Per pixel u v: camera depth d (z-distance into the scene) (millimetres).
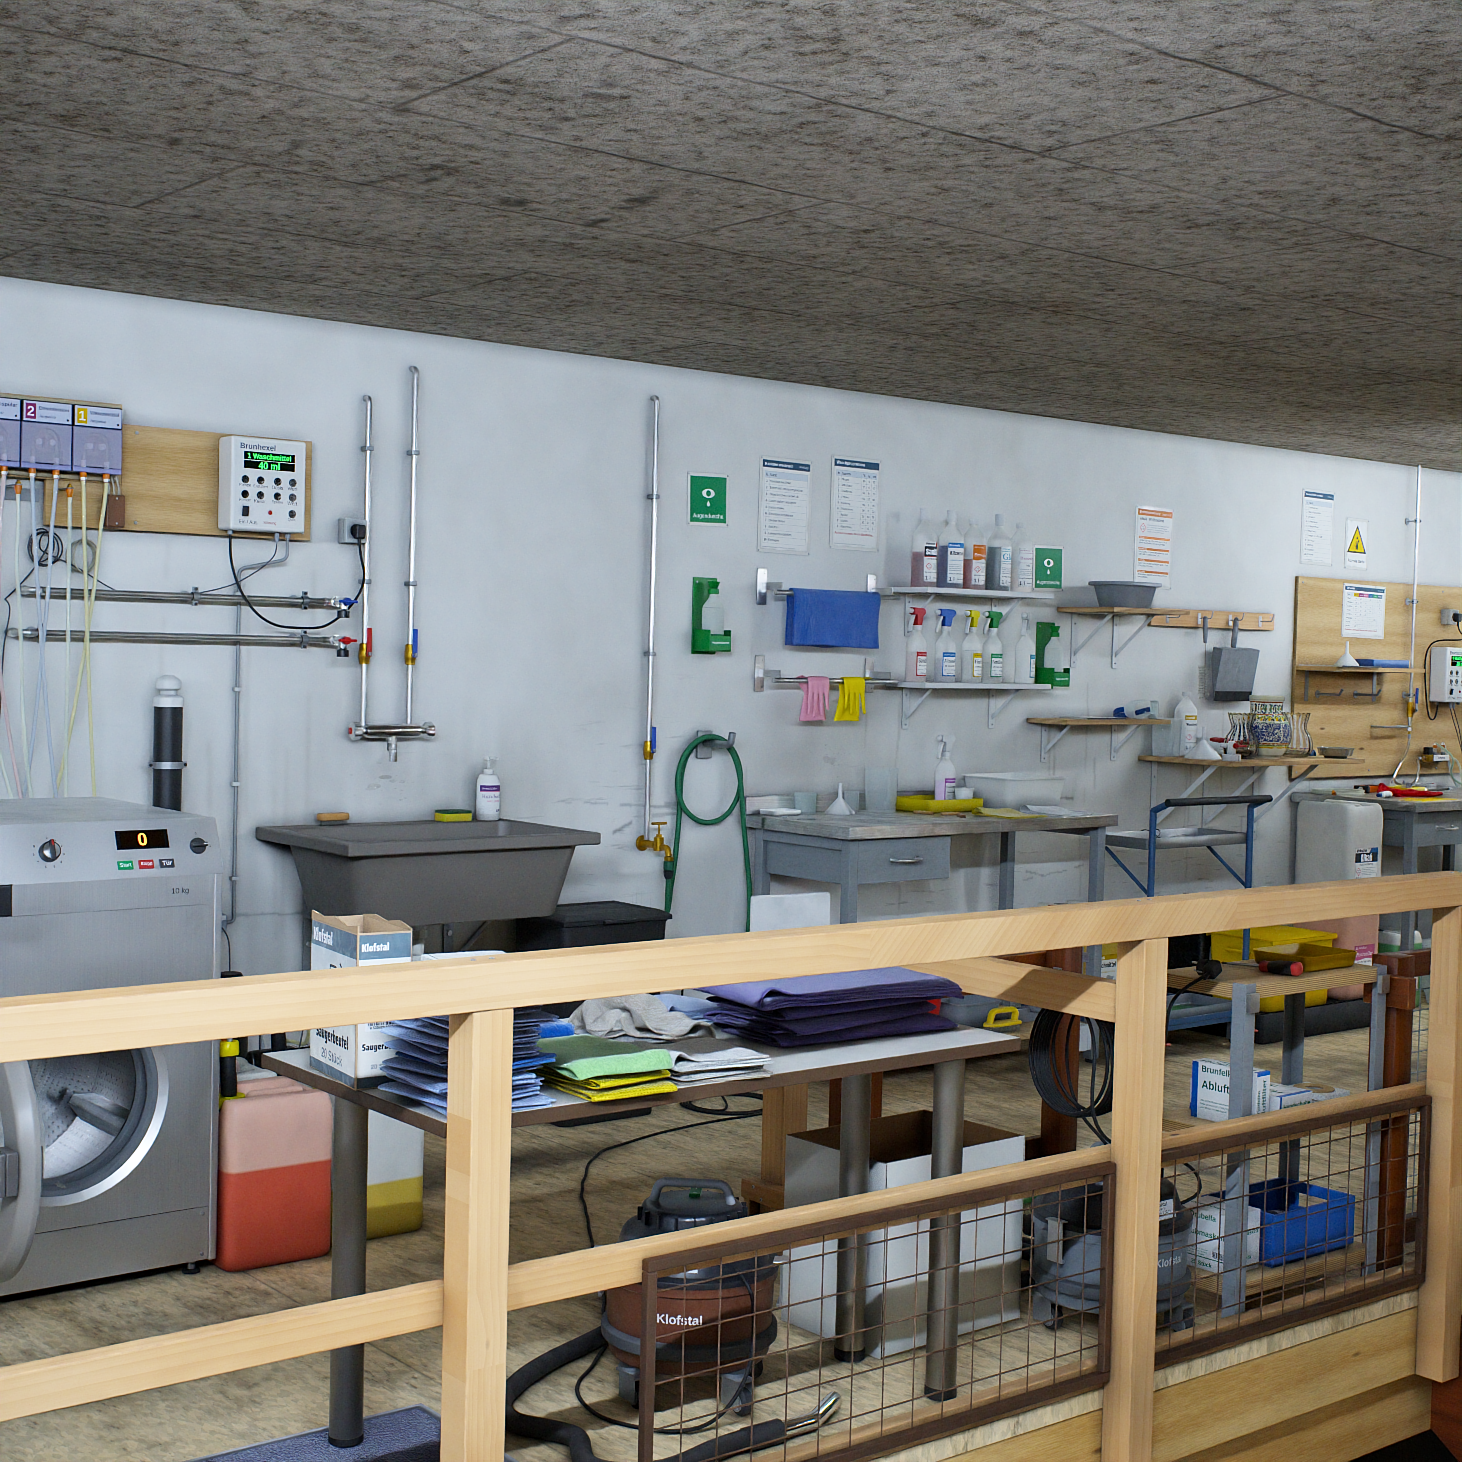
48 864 4299
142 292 5367
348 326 5786
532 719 6238
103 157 3860
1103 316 5367
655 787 6546
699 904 6681
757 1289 3803
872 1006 3850
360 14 2940
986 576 7328
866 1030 3824
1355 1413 4620
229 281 5169
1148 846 7185
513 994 2992
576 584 6318
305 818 5769
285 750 5721
